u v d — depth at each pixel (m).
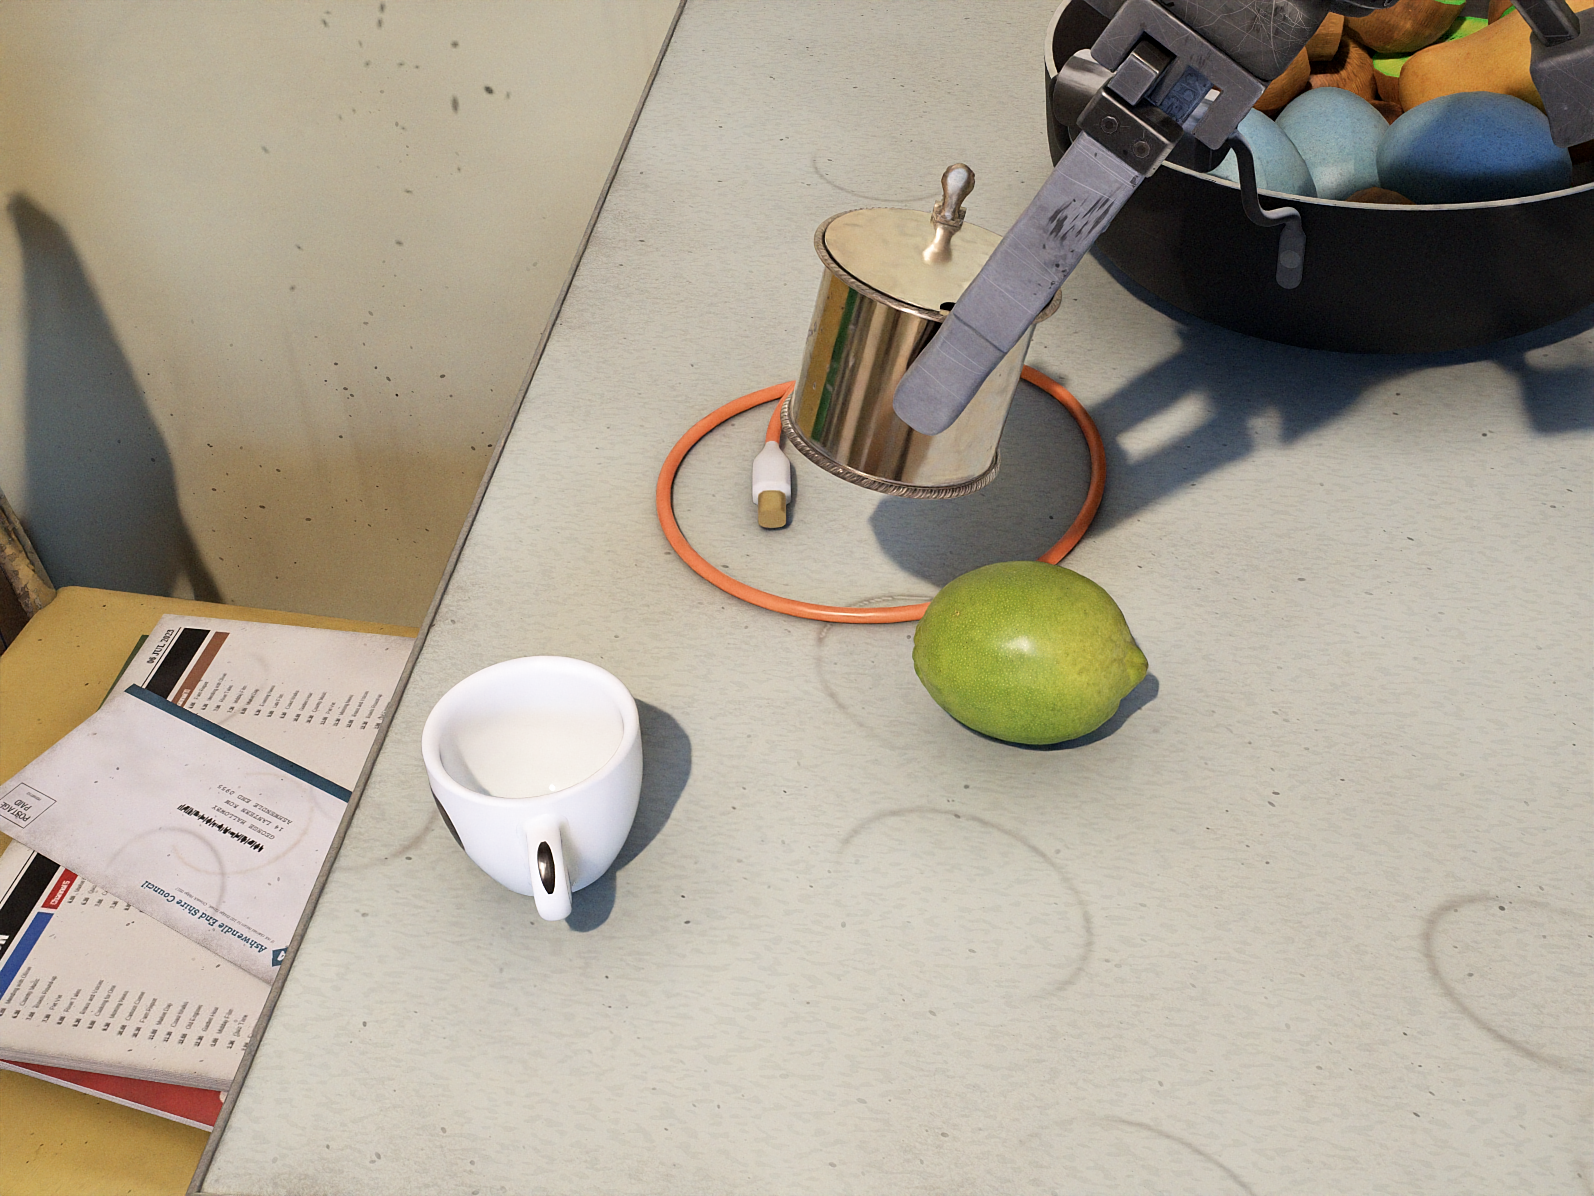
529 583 0.722
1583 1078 0.541
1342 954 0.576
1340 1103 0.539
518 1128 0.547
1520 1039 0.551
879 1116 0.544
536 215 1.323
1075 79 0.704
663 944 0.593
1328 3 0.475
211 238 1.368
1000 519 0.735
